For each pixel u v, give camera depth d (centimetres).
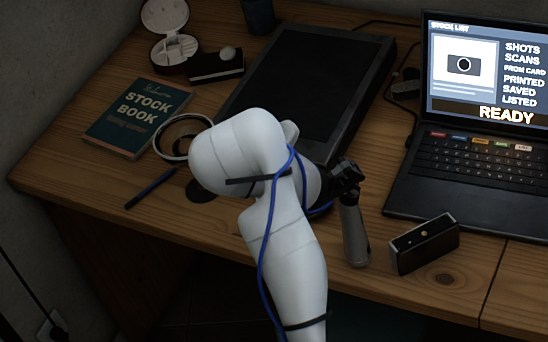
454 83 148.5
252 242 84.0
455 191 140.9
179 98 167.8
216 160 83.5
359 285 130.6
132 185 152.6
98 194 151.7
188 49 179.0
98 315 195.3
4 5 149.9
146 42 186.2
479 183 141.4
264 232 83.1
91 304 192.0
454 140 149.9
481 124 150.1
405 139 153.8
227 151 83.4
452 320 126.8
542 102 144.0
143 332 209.7
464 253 132.9
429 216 137.5
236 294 220.5
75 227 177.1
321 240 138.3
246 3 176.3
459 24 143.4
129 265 199.5
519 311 123.3
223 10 191.9
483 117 149.3
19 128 160.0
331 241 137.9
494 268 130.0
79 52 174.1
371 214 141.3
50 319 135.0
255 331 210.9
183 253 223.3
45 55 163.9
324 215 142.3
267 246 83.2
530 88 143.7
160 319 216.3
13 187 159.6
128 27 189.1
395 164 149.4
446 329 205.3
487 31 142.1
